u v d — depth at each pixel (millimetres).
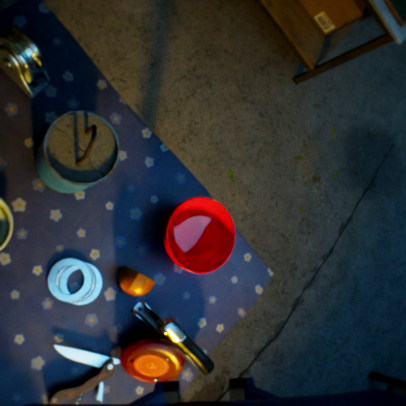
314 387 1797
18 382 593
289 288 1768
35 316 613
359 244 1972
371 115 2078
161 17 1588
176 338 621
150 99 1545
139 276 634
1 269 596
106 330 659
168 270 714
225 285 761
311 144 1879
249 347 1660
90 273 651
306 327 1796
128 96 1507
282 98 1823
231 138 1690
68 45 662
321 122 1917
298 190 1826
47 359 615
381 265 2034
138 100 1523
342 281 1908
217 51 1691
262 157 1752
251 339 1667
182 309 721
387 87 2155
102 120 566
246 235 1690
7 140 612
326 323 1849
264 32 1808
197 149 1618
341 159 1957
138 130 708
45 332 617
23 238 614
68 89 659
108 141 570
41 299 619
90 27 1458
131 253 687
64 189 600
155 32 1572
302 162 1847
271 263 1735
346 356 1892
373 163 2057
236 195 1682
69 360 630
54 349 621
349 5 1589
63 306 632
